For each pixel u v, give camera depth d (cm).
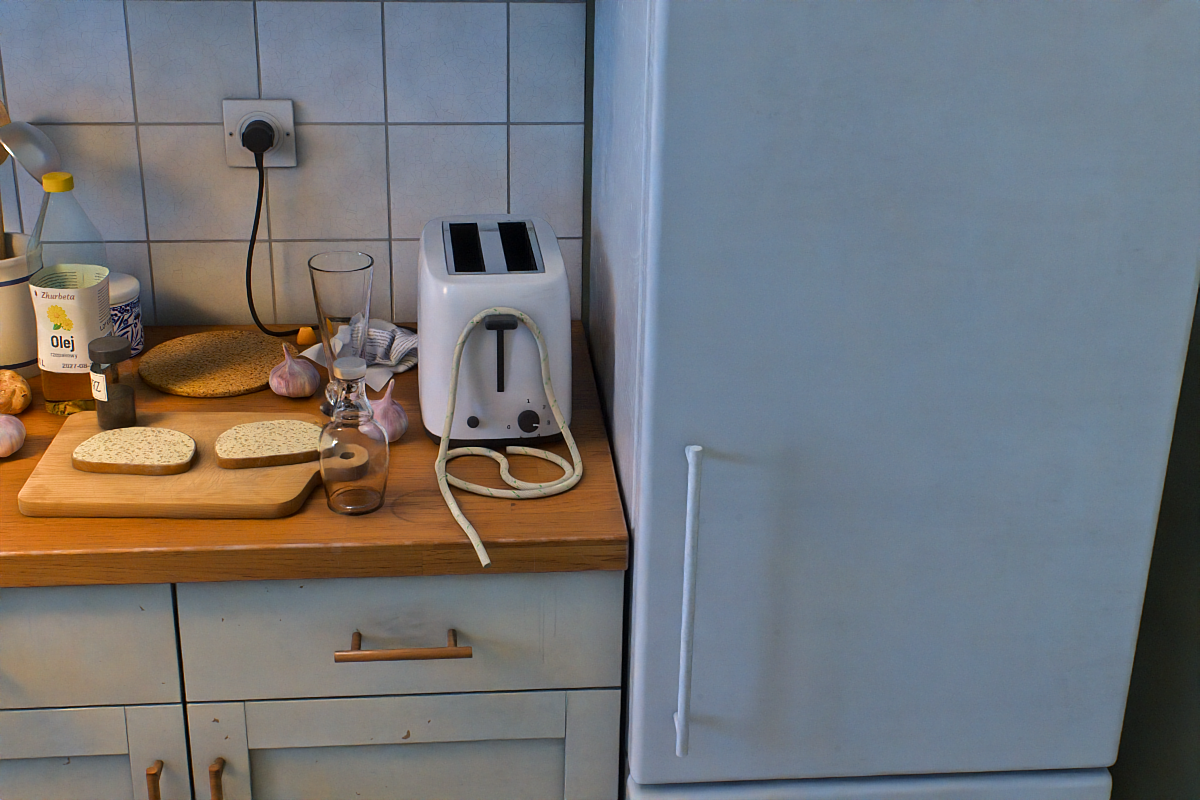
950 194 152.2
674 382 157.3
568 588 172.0
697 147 148.3
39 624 168.2
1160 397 162.6
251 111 206.0
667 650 169.3
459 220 197.4
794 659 171.1
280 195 211.5
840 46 145.8
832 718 174.5
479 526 169.4
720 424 159.5
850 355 157.8
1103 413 162.8
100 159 207.6
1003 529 167.1
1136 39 147.9
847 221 152.4
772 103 147.3
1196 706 197.3
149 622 169.2
